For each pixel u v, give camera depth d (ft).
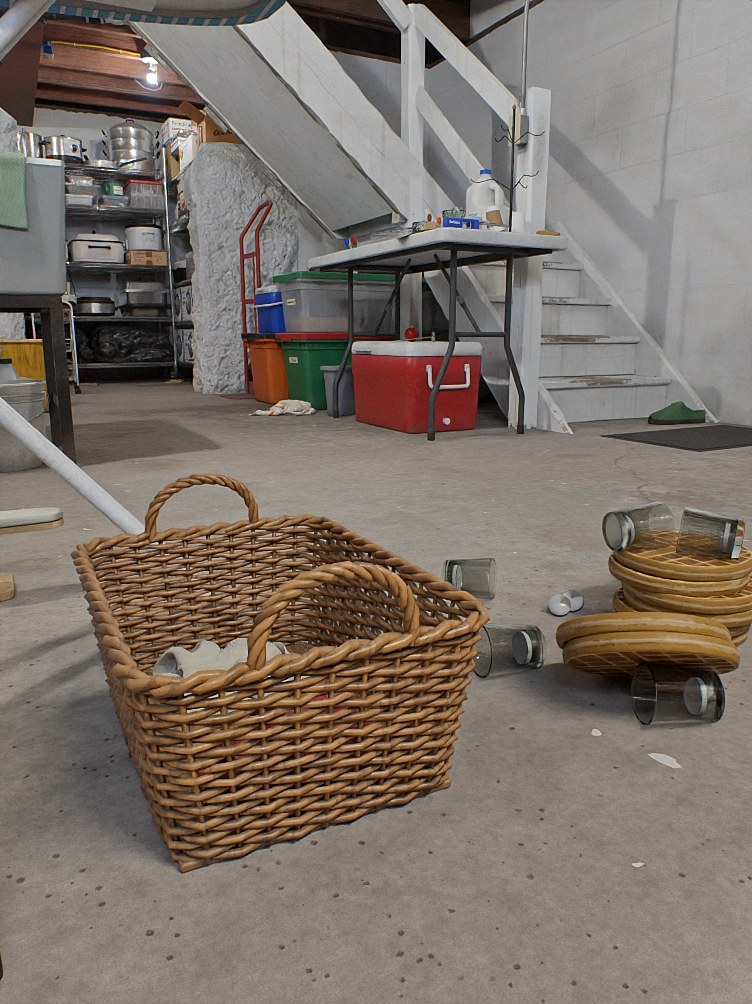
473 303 11.231
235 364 16.170
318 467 7.196
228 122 13.143
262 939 1.565
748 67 9.953
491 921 1.614
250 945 1.549
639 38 11.517
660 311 11.747
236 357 16.188
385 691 1.854
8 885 1.714
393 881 1.735
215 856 1.777
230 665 2.545
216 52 11.343
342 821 1.924
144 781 1.854
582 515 5.280
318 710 1.762
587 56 12.532
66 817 1.963
